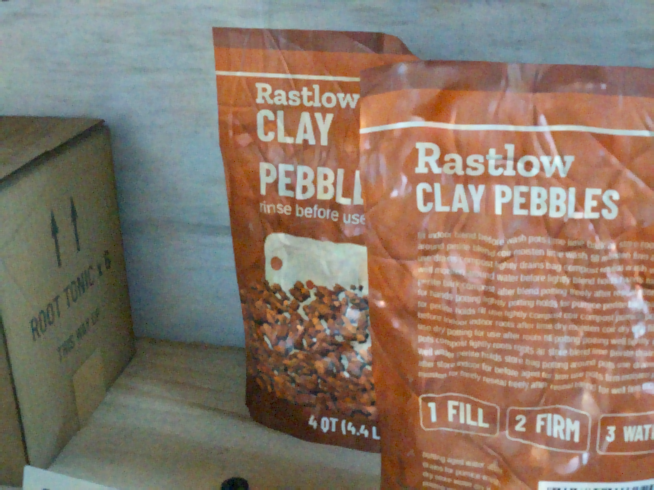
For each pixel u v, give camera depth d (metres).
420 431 0.467
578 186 0.419
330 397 0.610
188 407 0.672
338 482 0.583
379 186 0.434
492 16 0.604
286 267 0.598
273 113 0.568
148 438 0.634
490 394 0.449
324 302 0.592
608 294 0.428
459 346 0.446
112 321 0.693
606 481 0.446
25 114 0.719
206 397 0.685
